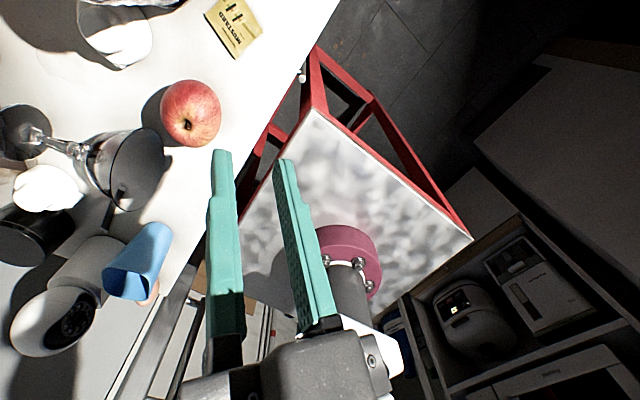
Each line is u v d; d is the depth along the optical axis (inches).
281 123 49.18
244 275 20.09
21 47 11.67
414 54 43.10
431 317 51.23
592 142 32.07
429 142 51.72
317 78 20.02
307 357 2.93
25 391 15.80
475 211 47.96
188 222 17.09
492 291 50.22
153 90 12.60
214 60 11.92
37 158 14.50
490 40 42.24
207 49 11.68
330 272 16.16
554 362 32.04
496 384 35.45
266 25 11.21
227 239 4.71
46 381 16.47
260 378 3.30
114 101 12.87
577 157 32.57
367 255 16.45
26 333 13.17
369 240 17.66
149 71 12.15
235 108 13.12
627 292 40.35
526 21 41.04
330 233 16.78
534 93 41.19
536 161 36.22
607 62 34.56
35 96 12.76
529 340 46.58
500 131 43.10
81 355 18.00
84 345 18.37
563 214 31.05
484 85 46.02
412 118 48.95
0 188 15.52
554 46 41.77
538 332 35.13
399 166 54.45
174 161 14.67
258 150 35.52
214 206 5.01
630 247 25.83
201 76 12.28
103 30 9.73
